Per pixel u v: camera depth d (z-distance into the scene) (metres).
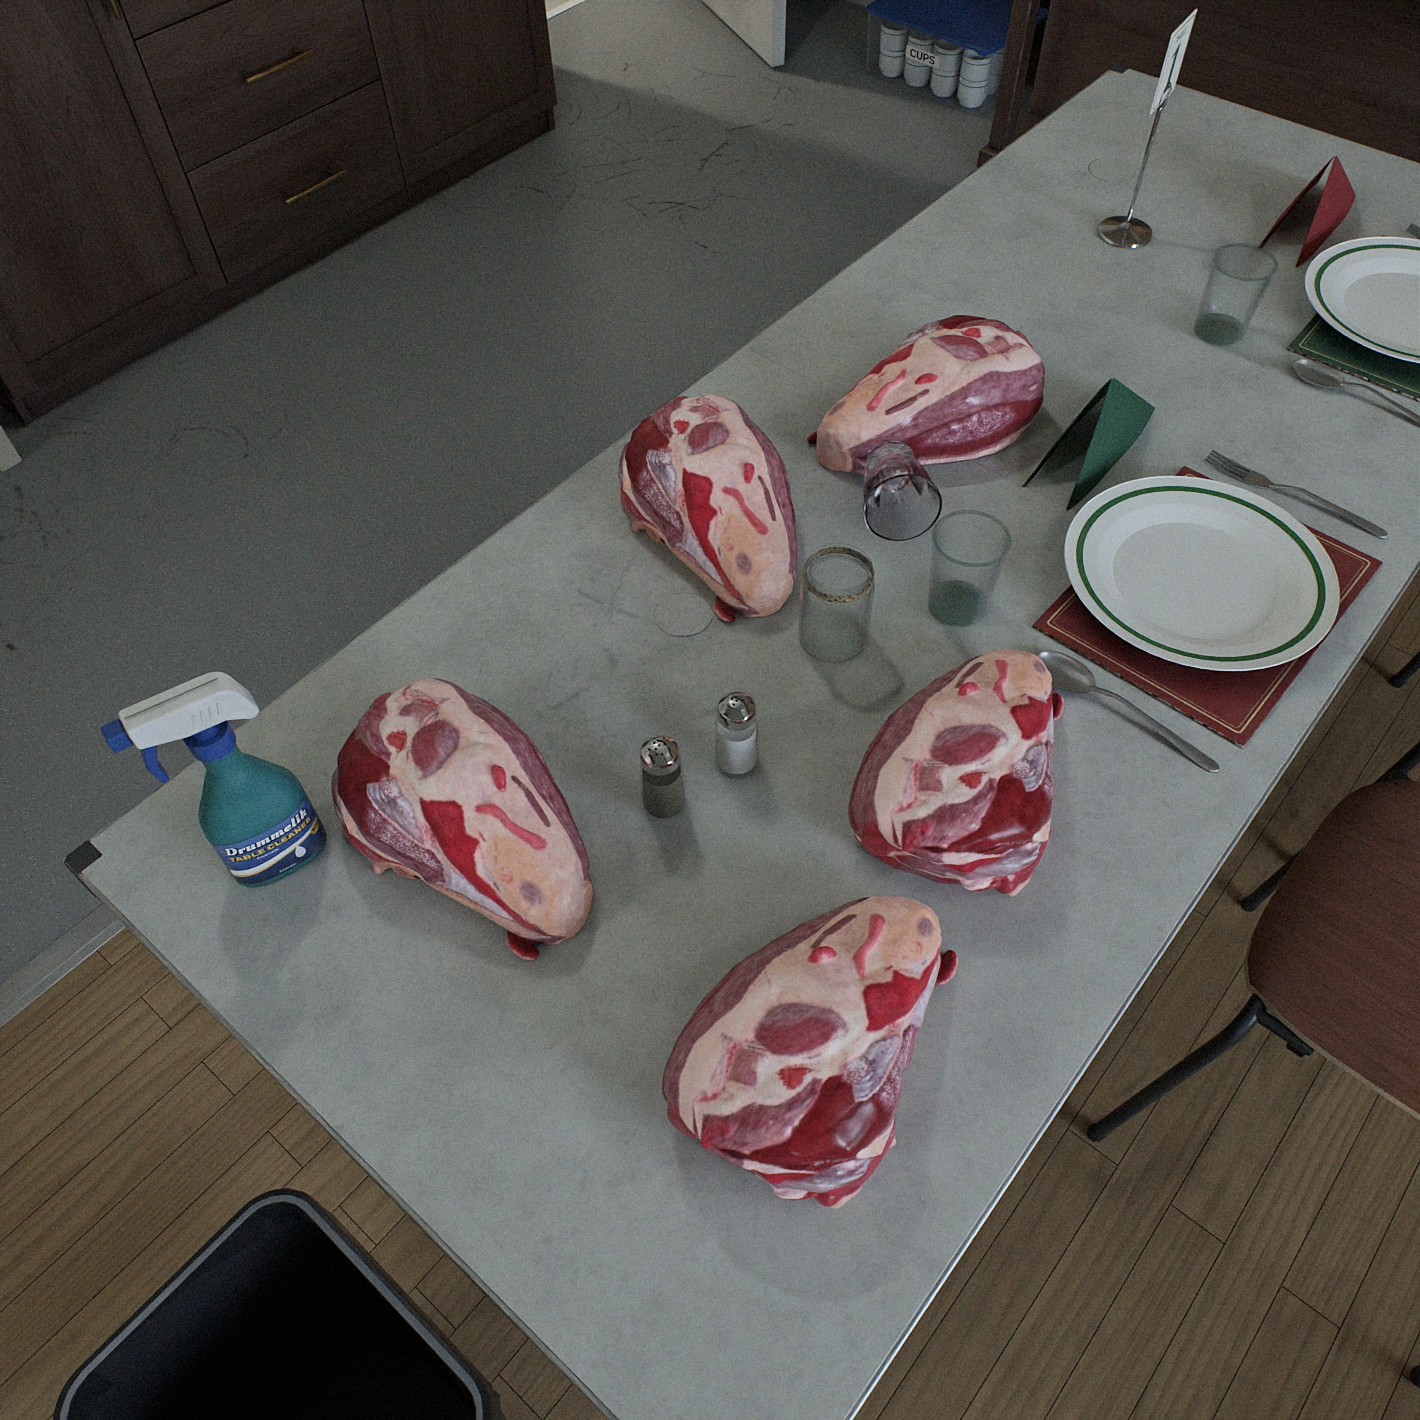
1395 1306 1.456
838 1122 0.782
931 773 0.938
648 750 0.965
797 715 1.091
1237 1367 1.419
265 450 2.440
